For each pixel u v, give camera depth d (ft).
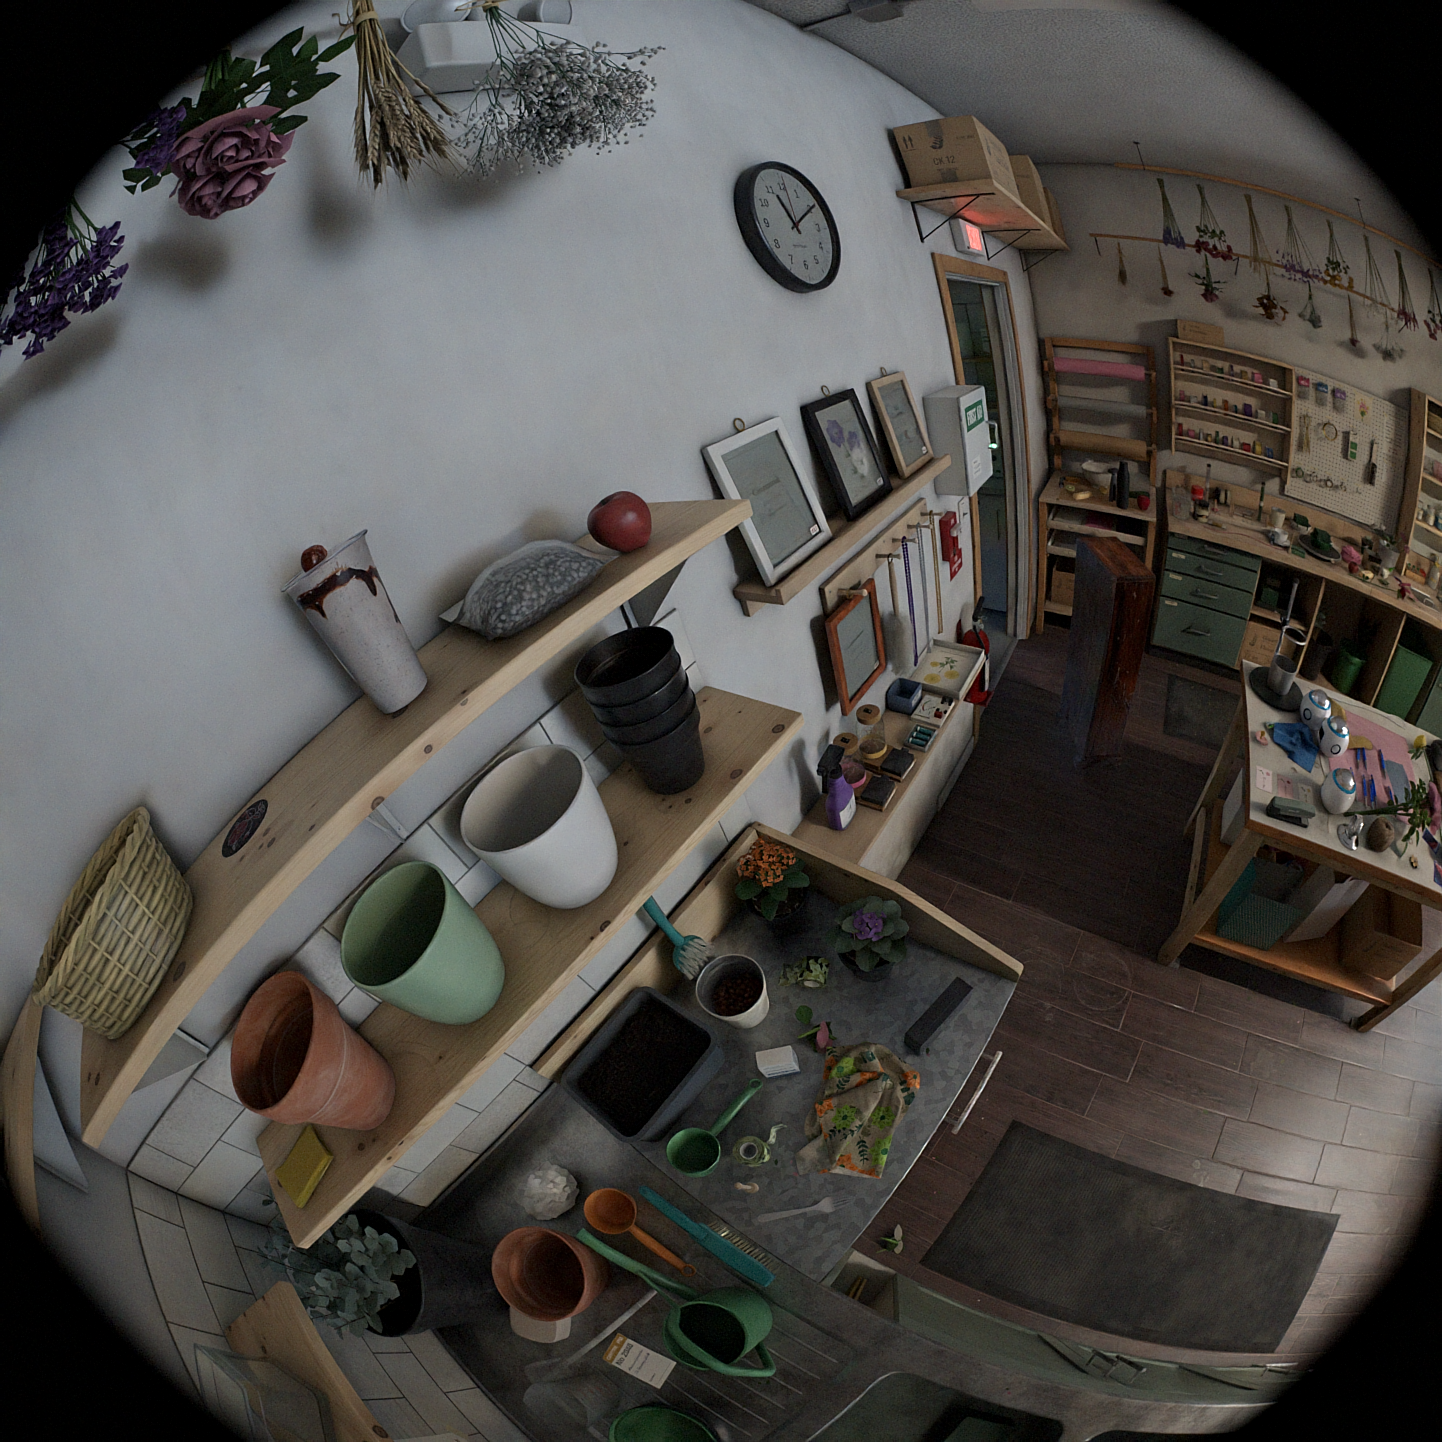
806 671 3.851
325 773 1.298
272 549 1.261
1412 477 2.753
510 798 2.180
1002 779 7.615
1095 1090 4.062
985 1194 3.675
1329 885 2.876
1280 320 3.563
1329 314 2.582
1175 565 6.988
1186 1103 3.433
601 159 1.444
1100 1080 4.124
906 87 2.582
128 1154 0.707
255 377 0.976
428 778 1.964
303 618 1.421
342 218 0.885
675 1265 1.994
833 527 3.398
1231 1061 3.464
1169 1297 1.791
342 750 1.368
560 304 1.707
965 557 5.932
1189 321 4.788
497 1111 2.580
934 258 3.774
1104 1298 2.195
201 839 1.238
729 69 1.486
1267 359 4.083
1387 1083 1.728
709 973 3.208
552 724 2.349
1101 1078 4.135
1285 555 5.127
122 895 0.703
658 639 2.283
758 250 2.264
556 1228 2.275
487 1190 2.499
